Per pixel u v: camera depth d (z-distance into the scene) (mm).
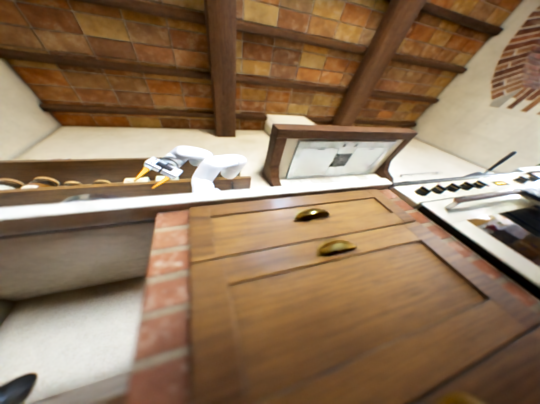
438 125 2808
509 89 2118
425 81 2485
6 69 1376
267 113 2286
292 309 297
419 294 346
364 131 1319
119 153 1561
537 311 360
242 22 1539
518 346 290
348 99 2225
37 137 1540
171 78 1735
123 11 1327
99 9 1293
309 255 376
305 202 514
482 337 294
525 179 800
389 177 1737
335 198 548
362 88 2060
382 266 385
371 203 562
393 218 507
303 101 2275
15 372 528
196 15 1395
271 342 260
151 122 2023
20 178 1056
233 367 229
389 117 2875
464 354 272
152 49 1535
